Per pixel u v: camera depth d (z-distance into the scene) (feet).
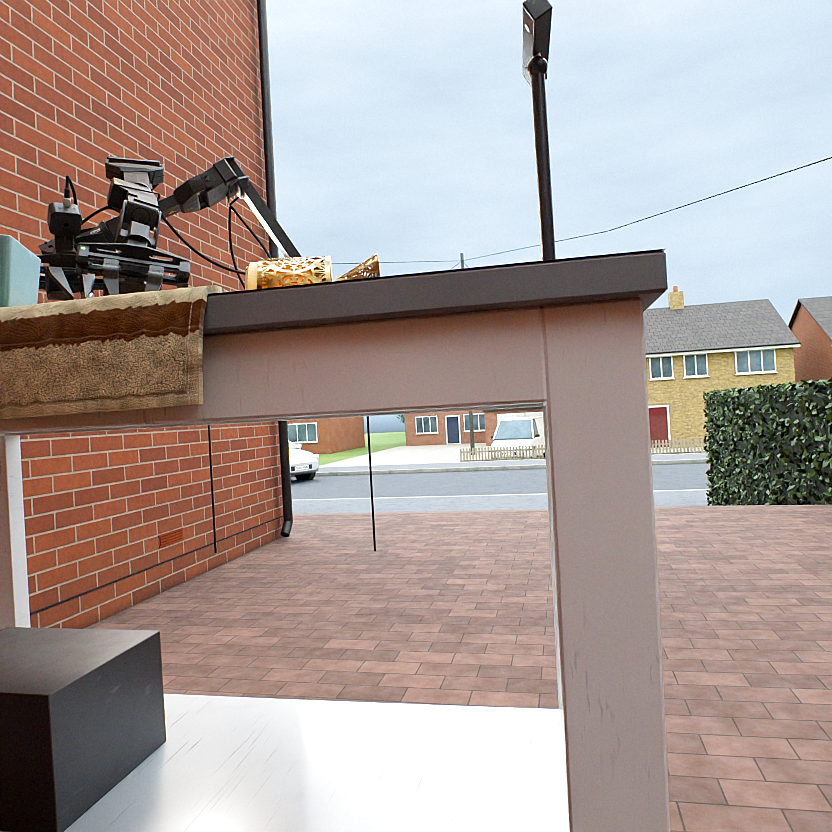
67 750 3.235
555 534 1.047
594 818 1.034
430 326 1.084
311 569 11.954
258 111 15.436
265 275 2.200
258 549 14.123
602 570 1.030
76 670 3.450
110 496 9.710
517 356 1.055
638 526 1.018
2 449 5.093
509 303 1.027
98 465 9.496
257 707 4.497
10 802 3.187
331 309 1.084
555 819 3.083
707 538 12.697
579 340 1.035
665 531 13.623
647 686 1.017
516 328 1.055
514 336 1.056
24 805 3.170
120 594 9.799
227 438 13.202
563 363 1.040
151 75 11.279
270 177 15.241
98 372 1.123
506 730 3.982
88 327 1.139
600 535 1.030
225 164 3.854
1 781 3.197
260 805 3.329
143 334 1.112
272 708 4.469
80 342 1.136
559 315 1.041
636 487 1.018
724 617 8.058
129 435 10.217
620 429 1.023
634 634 1.020
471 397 1.070
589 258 1.002
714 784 4.560
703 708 5.708
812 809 4.207
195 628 8.804
